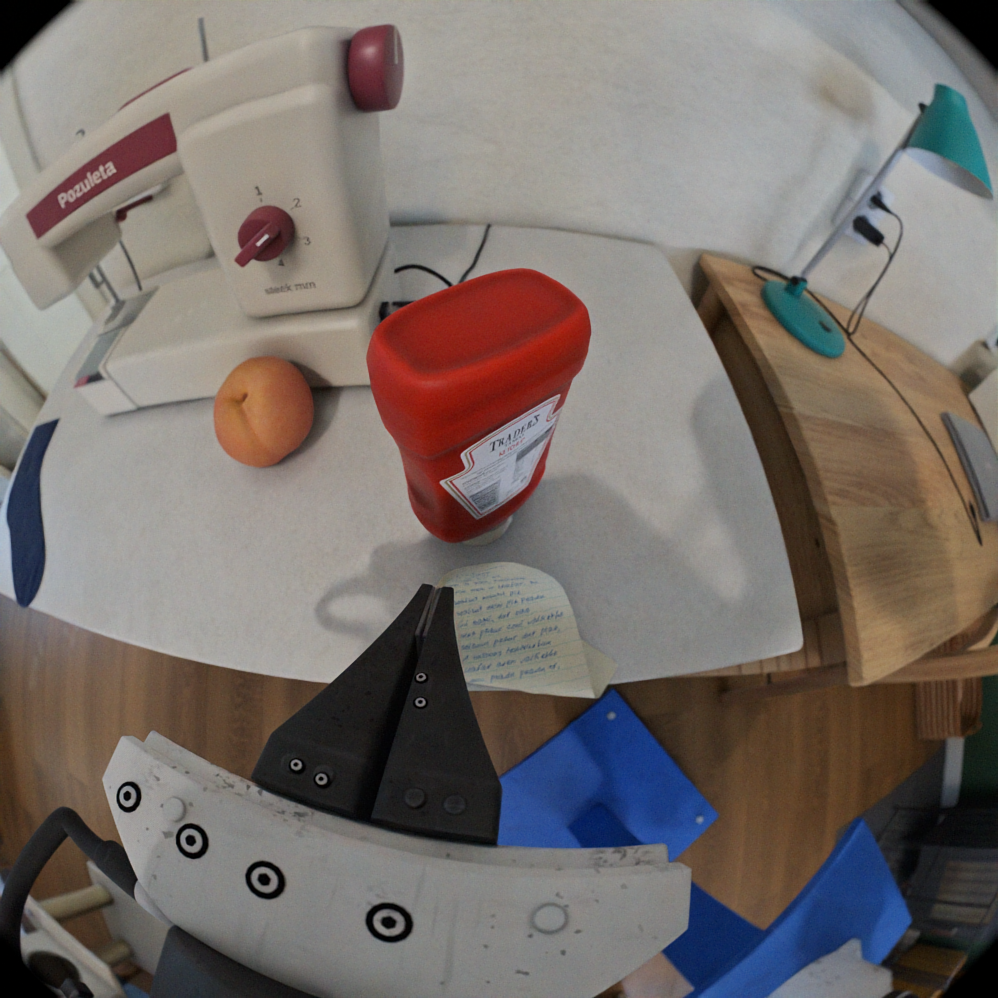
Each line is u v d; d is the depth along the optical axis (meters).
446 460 0.139
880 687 0.879
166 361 0.236
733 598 0.253
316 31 0.072
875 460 0.319
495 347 0.114
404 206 0.427
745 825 0.715
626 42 0.202
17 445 0.715
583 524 0.270
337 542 0.252
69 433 0.273
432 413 0.111
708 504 0.285
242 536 0.247
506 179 0.398
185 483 0.261
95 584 0.213
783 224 0.394
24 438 0.675
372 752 0.070
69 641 0.746
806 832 0.676
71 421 0.280
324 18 0.152
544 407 0.152
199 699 0.778
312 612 0.231
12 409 0.571
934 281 0.353
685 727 0.853
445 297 0.123
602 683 0.223
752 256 0.464
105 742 0.640
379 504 0.266
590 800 0.759
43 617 0.748
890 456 0.327
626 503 0.280
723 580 0.259
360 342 0.255
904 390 0.405
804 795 0.738
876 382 0.392
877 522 0.283
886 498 0.298
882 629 0.234
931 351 0.517
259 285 0.203
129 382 0.245
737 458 0.307
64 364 0.798
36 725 0.555
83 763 0.574
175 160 0.110
